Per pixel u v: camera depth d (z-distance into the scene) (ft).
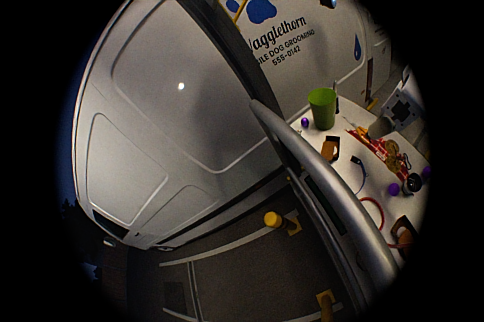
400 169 0.595
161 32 1.060
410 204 0.389
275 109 1.689
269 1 1.038
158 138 2.111
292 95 2.330
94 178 2.044
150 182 2.723
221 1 0.972
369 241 0.246
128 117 1.656
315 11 1.106
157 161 2.397
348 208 0.373
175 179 2.862
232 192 3.973
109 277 8.399
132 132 1.848
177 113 1.987
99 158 1.833
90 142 1.515
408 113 0.249
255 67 1.220
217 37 0.889
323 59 1.833
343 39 1.457
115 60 0.964
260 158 3.288
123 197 2.780
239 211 5.159
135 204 3.077
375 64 2.018
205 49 1.464
